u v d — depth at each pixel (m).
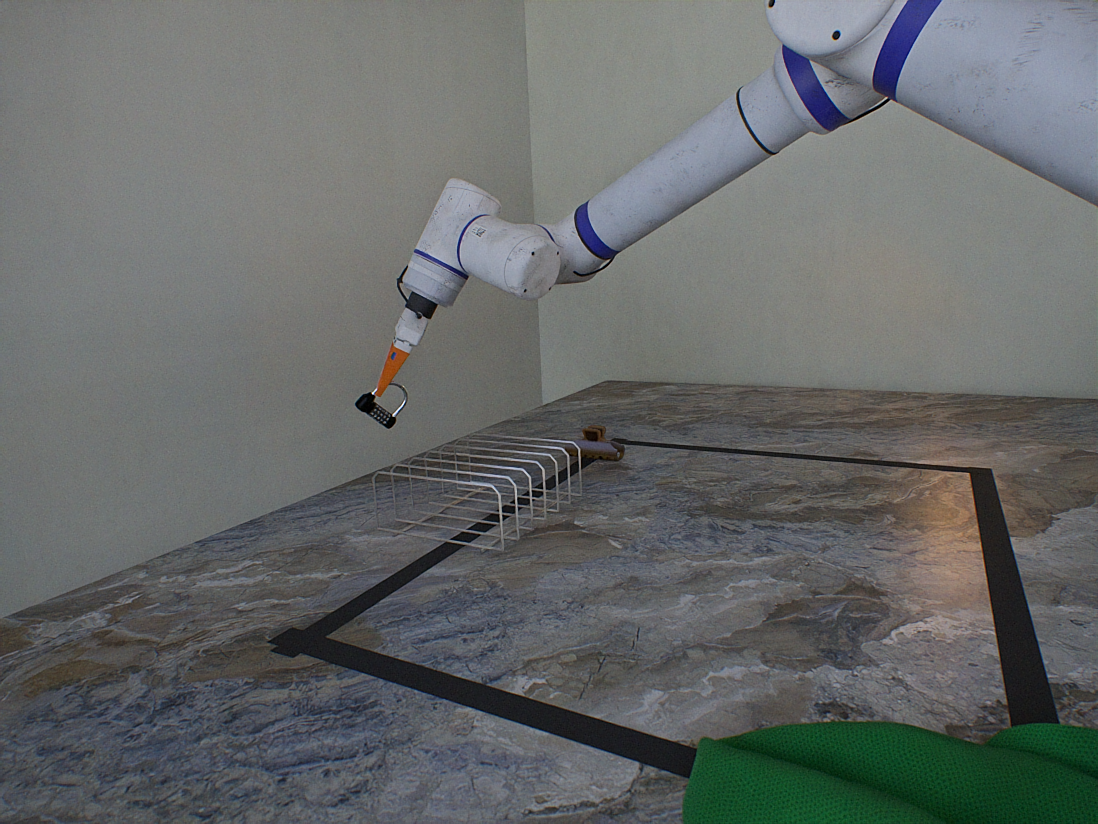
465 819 0.379
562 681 0.501
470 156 1.708
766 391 1.568
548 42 1.864
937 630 0.546
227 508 1.175
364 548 0.764
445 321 1.660
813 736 0.392
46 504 0.935
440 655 0.542
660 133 1.764
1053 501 0.812
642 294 1.871
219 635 0.589
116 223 0.992
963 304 1.514
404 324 1.111
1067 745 0.374
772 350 1.731
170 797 0.405
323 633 0.584
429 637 0.570
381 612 0.616
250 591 0.670
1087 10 0.572
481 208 1.118
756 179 1.672
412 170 1.528
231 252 1.154
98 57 0.959
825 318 1.656
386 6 1.430
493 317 1.836
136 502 1.040
